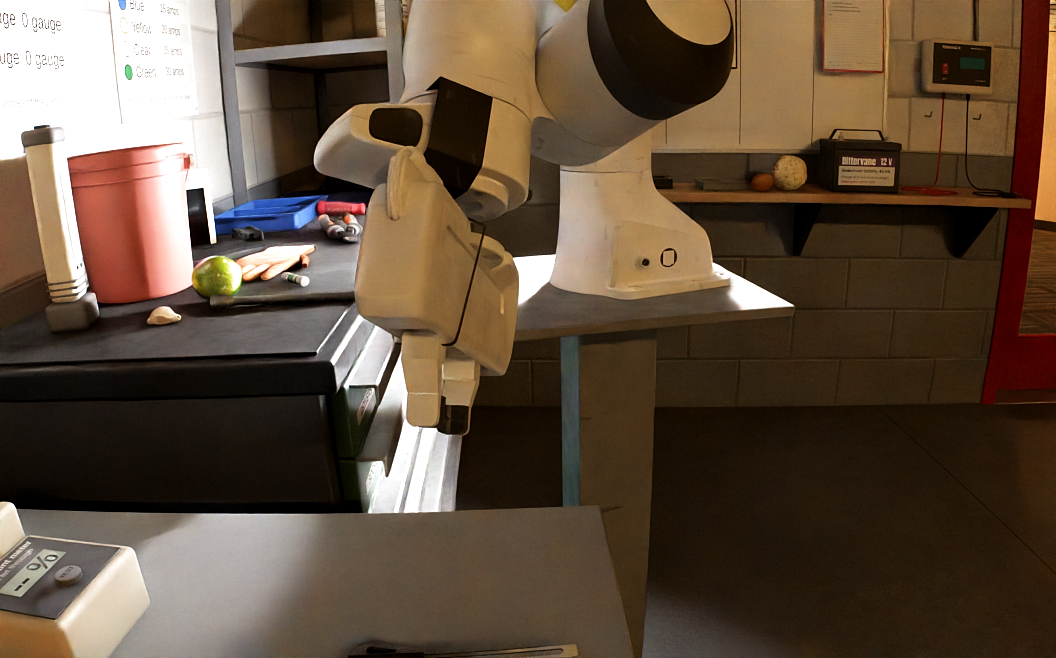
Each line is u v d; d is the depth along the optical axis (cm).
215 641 42.6
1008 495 209.8
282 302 87.9
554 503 226.9
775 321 276.5
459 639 43.0
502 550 52.0
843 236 263.2
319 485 73.7
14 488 73.9
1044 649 144.8
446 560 51.0
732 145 256.3
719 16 40.4
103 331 80.5
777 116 251.1
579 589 47.3
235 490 73.9
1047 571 171.5
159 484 73.6
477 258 41.0
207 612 45.3
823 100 247.3
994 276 260.3
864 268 266.0
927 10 233.6
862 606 169.3
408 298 34.0
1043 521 193.8
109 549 43.4
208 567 50.2
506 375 295.5
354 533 54.6
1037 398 276.1
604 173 82.9
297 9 234.8
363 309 34.7
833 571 184.1
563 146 49.9
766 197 233.5
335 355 71.1
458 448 176.5
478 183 42.7
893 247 262.1
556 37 45.1
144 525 55.5
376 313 34.7
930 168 251.2
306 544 53.2
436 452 145.3
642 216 84.5
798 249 261.6
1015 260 256.2
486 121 42.1
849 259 265.6
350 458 77.0
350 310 85.7
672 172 263.5
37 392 69.7
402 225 35.0
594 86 43.4
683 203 266.6
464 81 42.4
